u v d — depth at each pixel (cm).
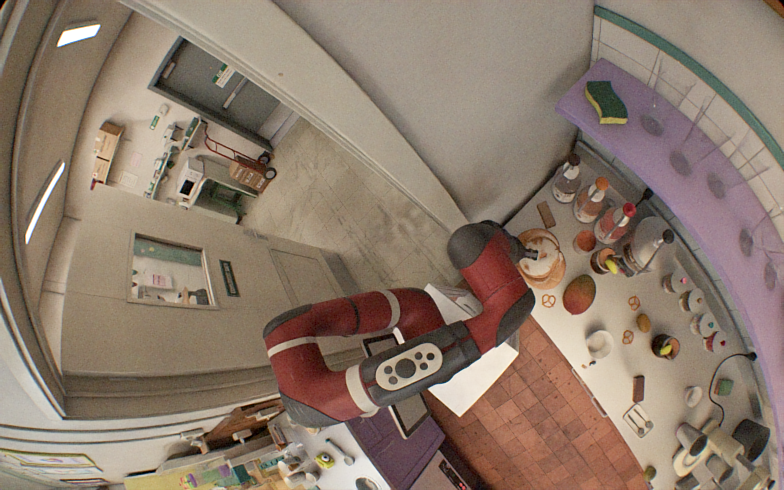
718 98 15.0
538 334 153.6
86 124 128.9
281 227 300.5
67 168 129.6
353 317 55.0
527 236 84.5
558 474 117.0
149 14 9.1
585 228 78.9
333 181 270.6
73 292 40.8
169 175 266.6
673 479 30.6
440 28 23.3
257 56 15.5
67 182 142.6
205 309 92.9
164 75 181.7
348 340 159.9
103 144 152.7
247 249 146.6
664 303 57.9
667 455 38.3
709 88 15.9
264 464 140.4
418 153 39.8
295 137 328.6
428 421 161.2
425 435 146.1
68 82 54.6
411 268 208.8
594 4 26.7
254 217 338.5
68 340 31.7
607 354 62.3
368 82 25.3
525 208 91.5
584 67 44.4
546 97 46.7
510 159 59.9
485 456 148.3
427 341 37.7
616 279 70.0
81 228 53.2
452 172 49.6
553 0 24.1
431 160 43.0
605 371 65.4
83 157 148.1
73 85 65.0
